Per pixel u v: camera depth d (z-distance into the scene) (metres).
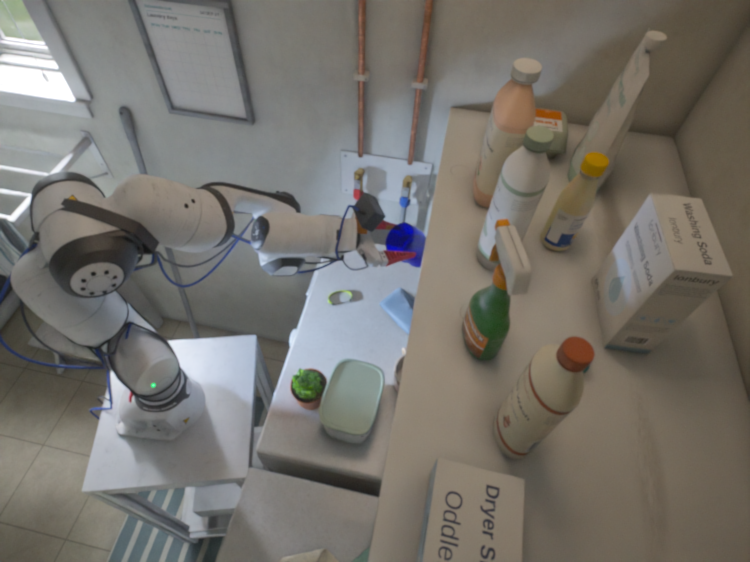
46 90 1.387
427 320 0.783
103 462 1.150
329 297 1.344
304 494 1.033
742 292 0.767
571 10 0.930
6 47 1.477
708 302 0.813
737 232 0.807
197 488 1.716
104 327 0.820
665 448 0.663
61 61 1.271
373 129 1.249
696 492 0.629
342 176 1.396
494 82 1.078
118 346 0.909
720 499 0.625
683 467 0.648
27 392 2.190
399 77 1.117
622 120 0.815
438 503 0.538
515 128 0.786
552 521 0.606
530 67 0.751
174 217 0.737
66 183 0.712
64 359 2.251
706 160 0.940
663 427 0.681
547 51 1.000
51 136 1.537
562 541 0.593
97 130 1.471
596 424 0.682
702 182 0.940
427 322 0.781
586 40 0.967
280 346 2.352
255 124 1.319
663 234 0.623
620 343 0.737
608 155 0.876
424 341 0.759
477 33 1.001
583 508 0.616
